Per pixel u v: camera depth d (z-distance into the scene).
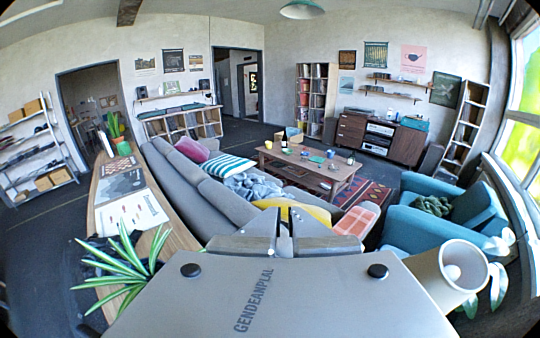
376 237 1.293
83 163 2.220
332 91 2.939
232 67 4.783
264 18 2.723
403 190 1.334
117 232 0.498
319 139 3.474
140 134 2.854
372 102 2.675
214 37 2.748
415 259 0.335
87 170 2.318
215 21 2.510
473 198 0.725
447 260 0.332
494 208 0.519
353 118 2.663
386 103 2.503
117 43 1.668
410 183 1.263
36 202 1.360
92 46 1.390
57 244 0.899
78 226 1.211
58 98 1.438
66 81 2.689
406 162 2.310
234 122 5.181
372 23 1.809
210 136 3.430
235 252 0.058
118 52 1.787
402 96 2.154
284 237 0.537
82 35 1.118
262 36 3.398
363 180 2.147
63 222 1.195
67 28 0.809
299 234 0.076
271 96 4.297
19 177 1.167
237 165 1.498
